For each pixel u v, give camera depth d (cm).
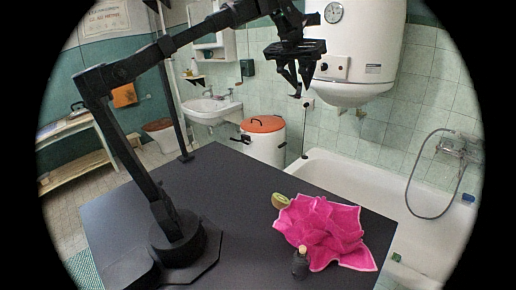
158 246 40.9
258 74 165.2
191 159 87.4
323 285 39.8
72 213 179.6
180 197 66.3
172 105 75.2
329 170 144.4
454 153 87.0
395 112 107.7
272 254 47.1
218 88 210.5
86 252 140.6
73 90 214.0
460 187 96.4
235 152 90.8
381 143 120.8
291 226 52.2
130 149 33.1
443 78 84.1
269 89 164.2
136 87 273.7
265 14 33.0
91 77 22.5
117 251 48.3
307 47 38.2
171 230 39.3
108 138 29.1
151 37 264.5
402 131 109.2
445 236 104.7
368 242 47.8
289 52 39.7
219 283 41.5
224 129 236.4
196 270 43.3
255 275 42.8
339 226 52.6
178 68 250.1
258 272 43.4
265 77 161.6
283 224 52.5
